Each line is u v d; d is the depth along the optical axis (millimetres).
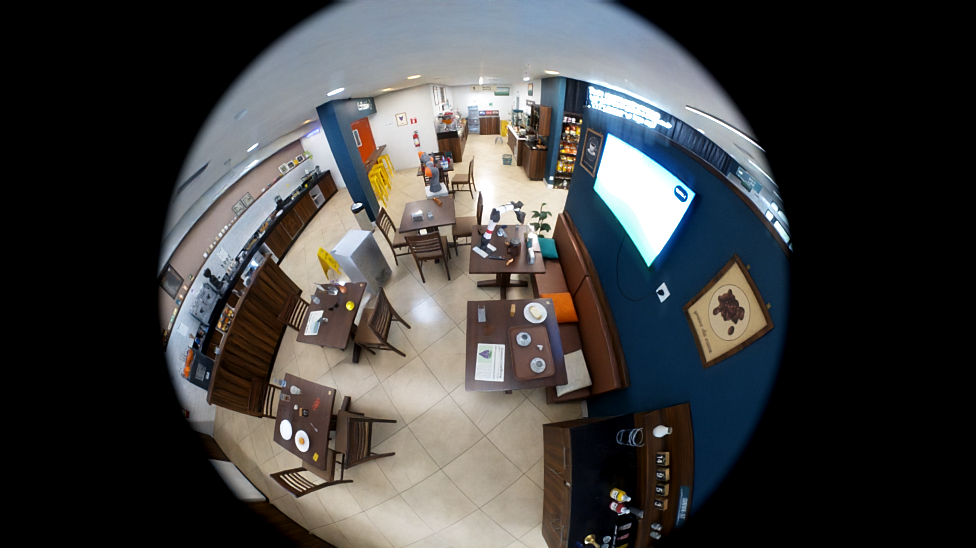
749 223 248
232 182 1724
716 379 397
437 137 5066
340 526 855
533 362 1392
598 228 1588
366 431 1358
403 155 5516
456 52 1037
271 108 639
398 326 2502
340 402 1886
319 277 3161
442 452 1601
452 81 4167
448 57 1199
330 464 1107
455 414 1847
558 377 1338
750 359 235
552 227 3506
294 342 2364
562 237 2268
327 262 2866
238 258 2561
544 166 4354
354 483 1291
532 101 4218
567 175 4476
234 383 1246
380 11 198
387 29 365
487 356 1478
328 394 1294
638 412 911
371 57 696
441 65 1574
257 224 3052
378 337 1737
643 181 828
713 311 478
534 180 4721
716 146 1972
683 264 681
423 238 2213
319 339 1609
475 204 4081
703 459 279
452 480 1412
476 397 1948
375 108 4011
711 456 244
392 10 215
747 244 276
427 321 2527
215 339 1608
